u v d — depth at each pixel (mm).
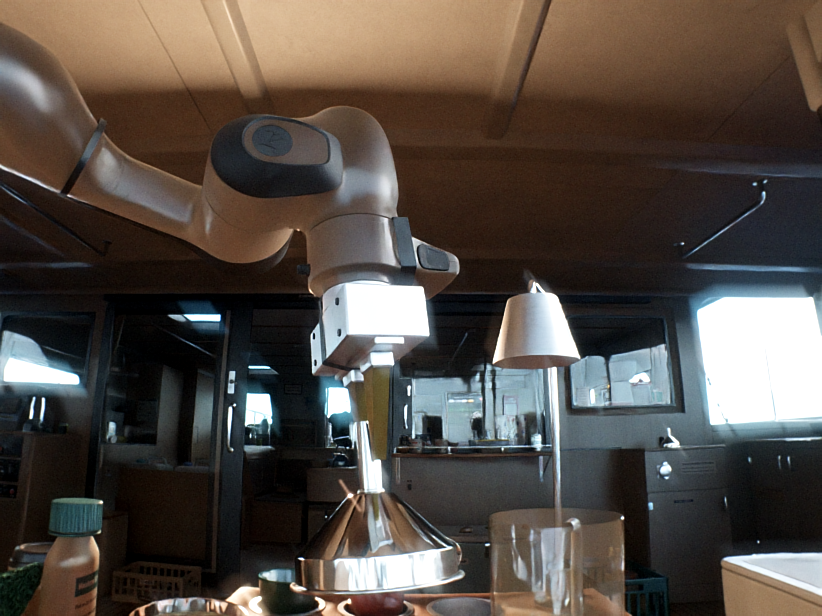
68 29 1210
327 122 440
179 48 1306
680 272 3055
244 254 465
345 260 397
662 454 2835
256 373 7419
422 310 377
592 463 3165
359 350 388
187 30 1243
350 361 415
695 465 2812
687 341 3368
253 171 376
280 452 5879
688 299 3450
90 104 1518
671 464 2818
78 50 1285
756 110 1501
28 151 352
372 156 436
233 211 403
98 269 3085
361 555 304
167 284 3401
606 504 3093
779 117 1528
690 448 2828
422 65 1401
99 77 1397
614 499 3100
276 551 4214
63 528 393
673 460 2824
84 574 392
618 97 1496
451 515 3098
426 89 1506
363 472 374
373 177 429
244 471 4608
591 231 2503
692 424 3215
